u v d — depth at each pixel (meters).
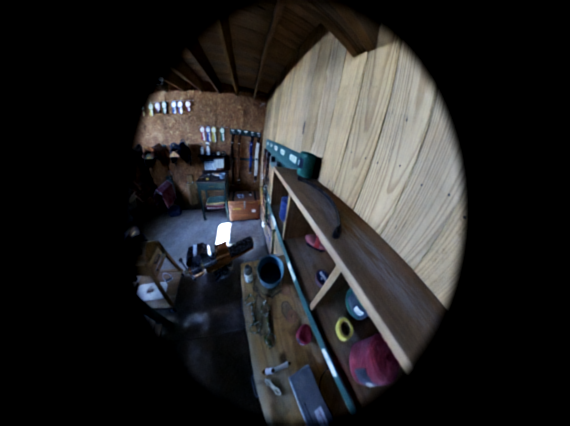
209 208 2.165
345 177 0.421
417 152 0.179
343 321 0.254
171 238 1.463
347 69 0.324
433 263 0.148
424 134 0.156
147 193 1.215
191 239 1.661
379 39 0.175
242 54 0.777
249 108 1.942
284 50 0.719
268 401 0.272
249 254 1.905
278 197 0.700
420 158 0.174
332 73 0.402
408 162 0.205
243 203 2.341
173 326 0.662
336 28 0.193
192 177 1.950
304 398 0.281
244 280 0.772
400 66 0.157
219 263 1.332
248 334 0.507
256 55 0.808
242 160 2.416
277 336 0.545
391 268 0.189
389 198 0.265
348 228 0.279
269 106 1.758
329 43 0.372
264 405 0.253
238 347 0.850
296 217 0.462
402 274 0.178
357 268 0.177
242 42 0.607
